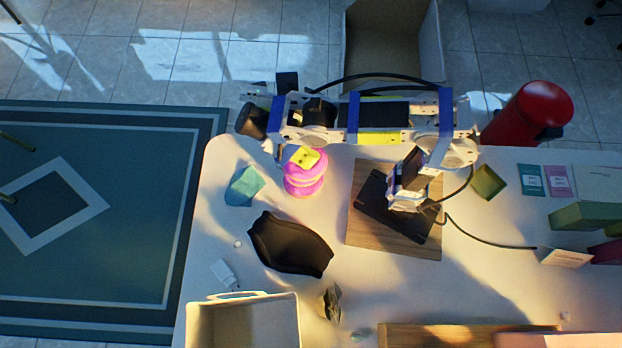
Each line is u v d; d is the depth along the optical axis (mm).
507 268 917
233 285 887
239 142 1050
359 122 578
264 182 986
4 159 1818
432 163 615
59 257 1624
